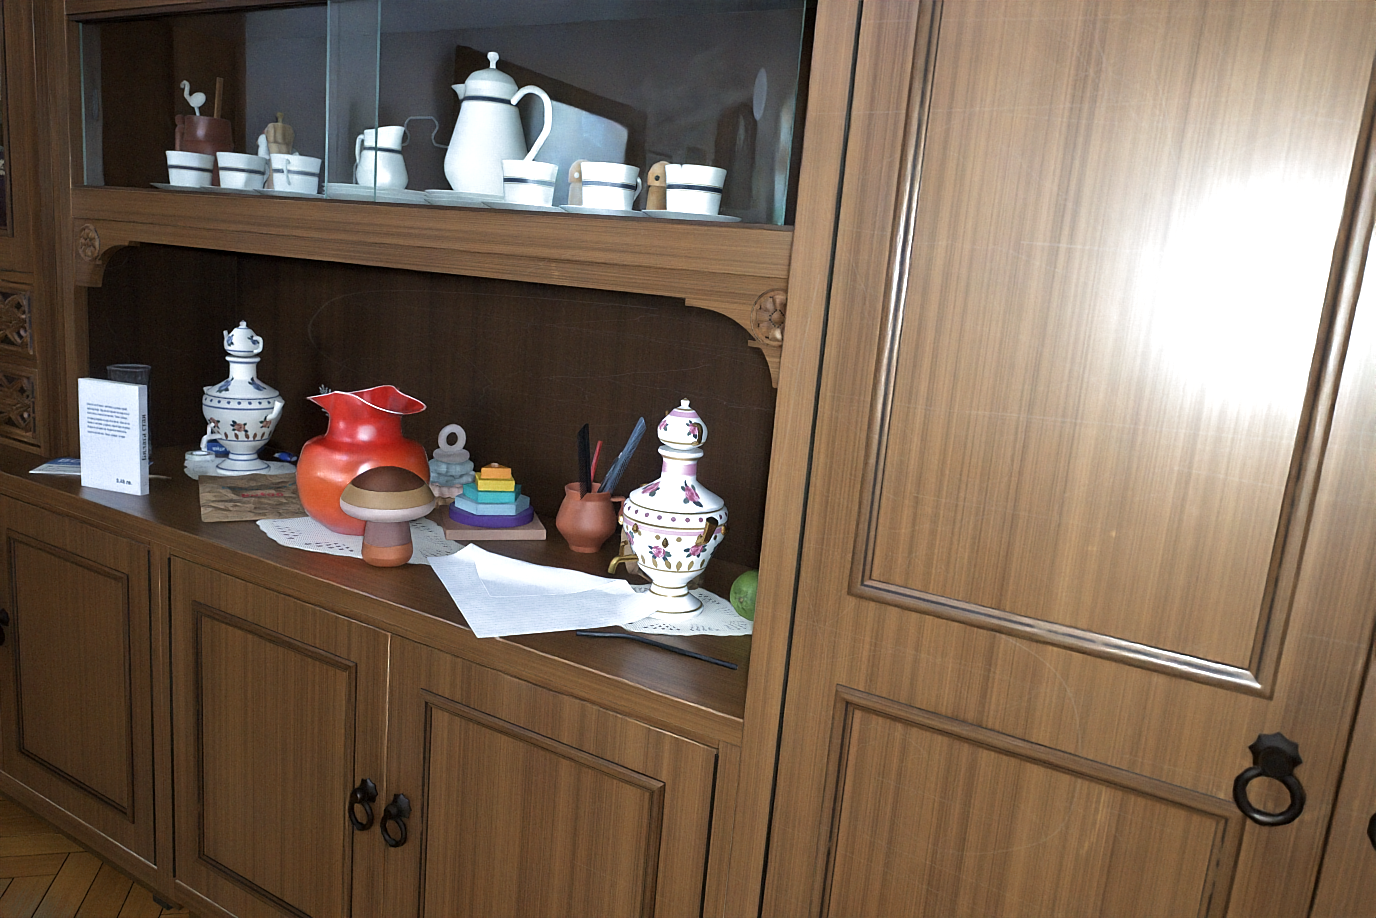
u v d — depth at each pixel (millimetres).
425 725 1117
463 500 1416
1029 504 732
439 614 1092
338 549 1286
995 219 719
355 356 1716
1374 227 606
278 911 1302
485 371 1568
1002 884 778
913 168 741
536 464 1539
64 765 1559
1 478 1534
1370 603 631
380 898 1202
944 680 782
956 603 767
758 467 1341
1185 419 672
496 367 1556
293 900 1293
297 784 1258
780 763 868
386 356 1677
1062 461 716
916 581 784
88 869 1587
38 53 1519
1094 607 717
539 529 1408
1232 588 670
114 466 1467
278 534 1328
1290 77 618
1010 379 727
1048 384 714
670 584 1143
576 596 1184
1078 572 720
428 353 1627
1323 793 657
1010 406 730
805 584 834
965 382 745
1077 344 701
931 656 785
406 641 1122
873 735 819
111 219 1516
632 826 987
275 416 1612
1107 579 710
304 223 1297
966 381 744
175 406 1792
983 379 737
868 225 768
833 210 780
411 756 1142
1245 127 634
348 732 1184
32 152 1550
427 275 1606
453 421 1617
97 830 1536
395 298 1650
